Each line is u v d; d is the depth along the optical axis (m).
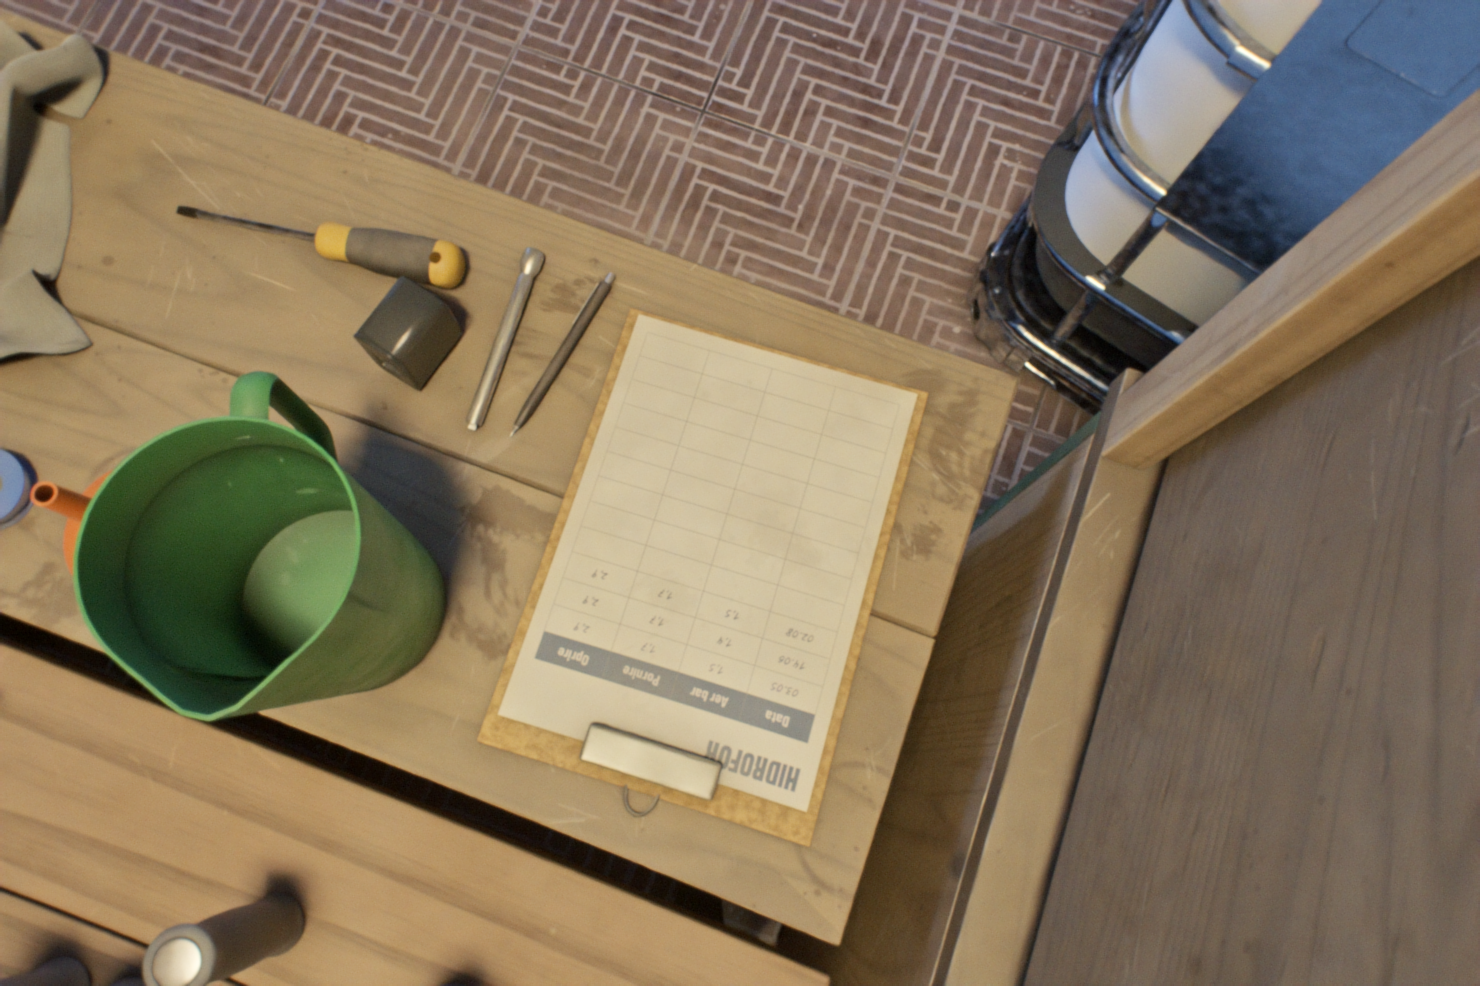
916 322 1.666
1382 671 0.348
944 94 1.772
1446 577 0.334
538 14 1.800
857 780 0.665
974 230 1.708
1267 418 0.513
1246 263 1.117
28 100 0.768
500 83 1.765
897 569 0.700
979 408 0.730
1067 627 0.642
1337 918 0.326
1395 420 0.398
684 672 0.676
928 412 0.729
